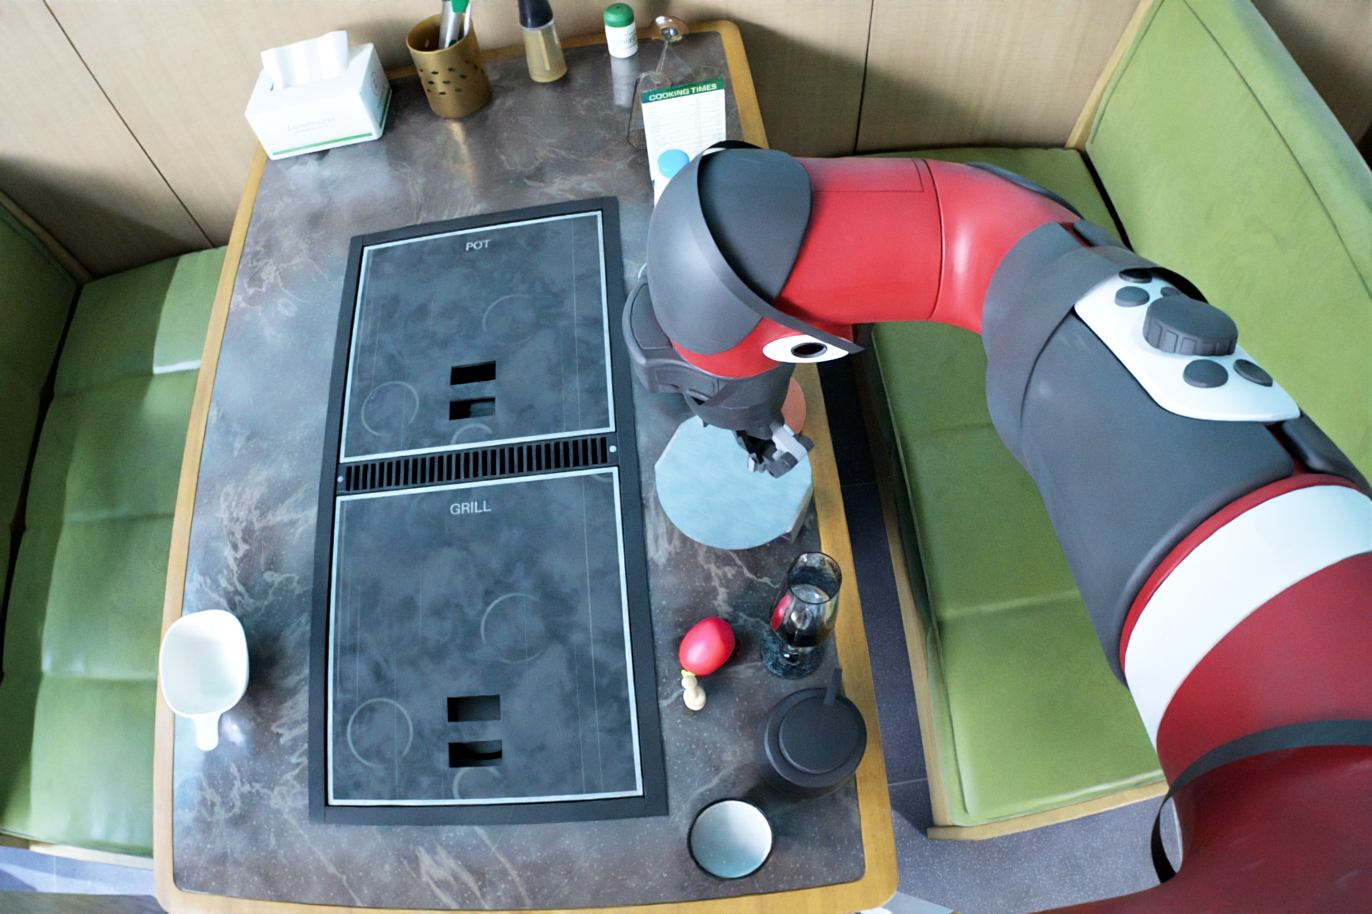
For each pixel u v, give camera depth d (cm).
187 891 73.9
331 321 104.5
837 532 87.3
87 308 153.9
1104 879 130.4
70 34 105.9
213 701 81.8
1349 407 87.4
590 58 123.2
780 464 61.1
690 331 42.5
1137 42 123.6
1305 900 9.0
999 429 31.3
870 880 71.7
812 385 95.0
